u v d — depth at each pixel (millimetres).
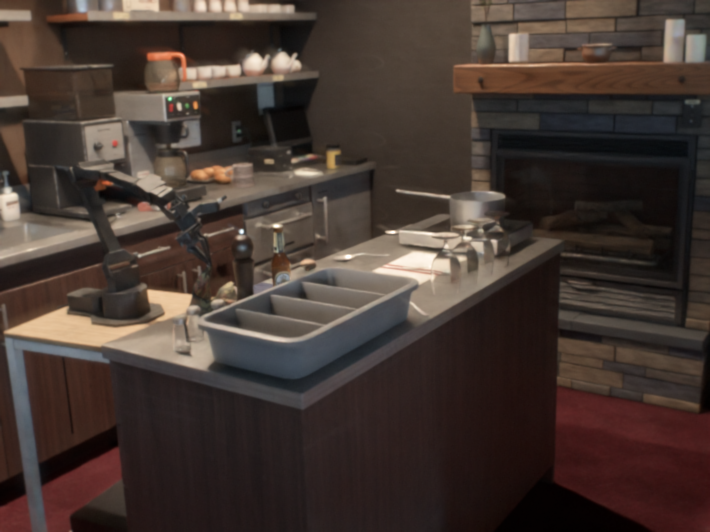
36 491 2472
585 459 3273
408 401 2110
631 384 3760
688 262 3600
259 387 1773
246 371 1837
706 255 3540
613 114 3634
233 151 4785
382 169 4849
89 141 3405
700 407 3641
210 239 3809
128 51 4105
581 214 4028
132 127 3789
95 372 3345
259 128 4971
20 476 3188
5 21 3300
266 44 4942
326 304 1977
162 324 2165
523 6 3733
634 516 2879
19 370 2379
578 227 4104
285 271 2181
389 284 2169
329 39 4850
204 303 2226
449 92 4511
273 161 4505
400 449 2103
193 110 3761
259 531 1887
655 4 3442
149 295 2652
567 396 3843
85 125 3382
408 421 2122
